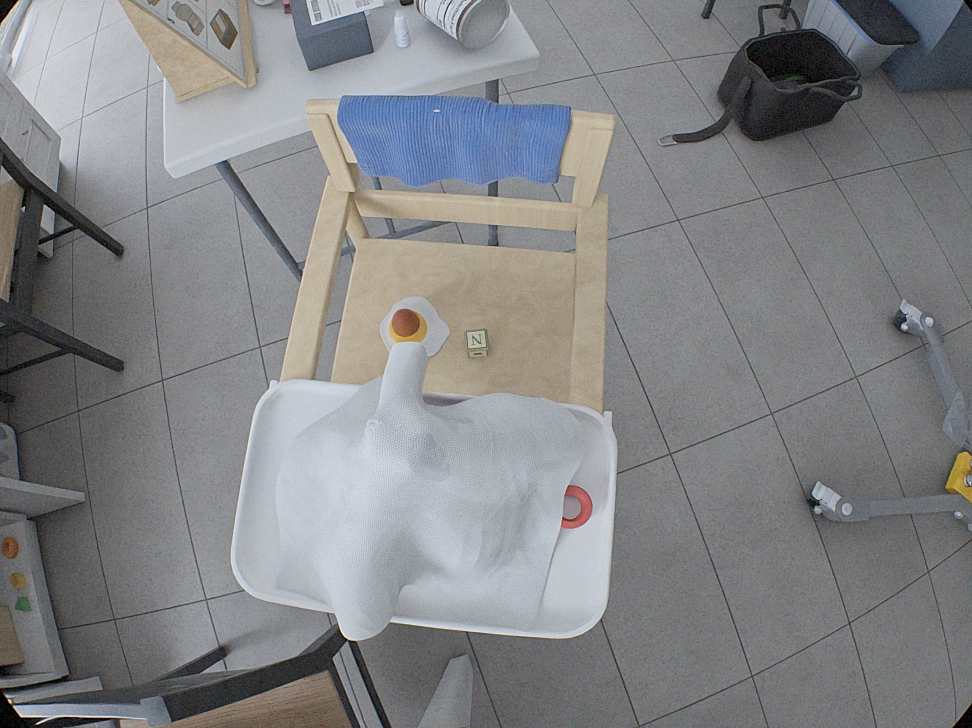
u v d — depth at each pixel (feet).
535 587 1.933
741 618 4.068
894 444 4.474
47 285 5.070
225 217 5.250
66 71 6.166
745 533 4.283
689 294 4.939
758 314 4.875
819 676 3.872
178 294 4.996
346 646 4.048
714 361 4.741
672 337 4.813
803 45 5.312
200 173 5.433
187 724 2.549
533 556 1.948
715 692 3.885
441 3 2.533
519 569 1.943
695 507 4.360
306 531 1.892
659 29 6.030
